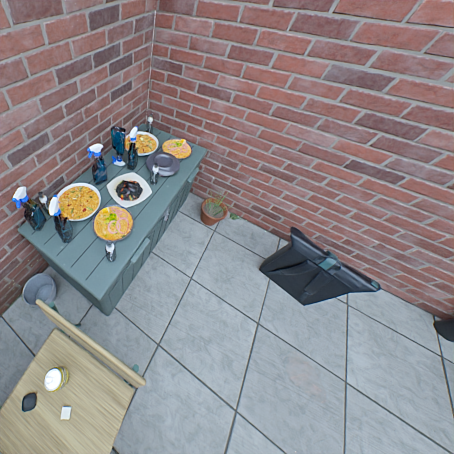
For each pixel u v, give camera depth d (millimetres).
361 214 1199
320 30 854
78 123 1074
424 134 867
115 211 1026
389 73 821
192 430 999
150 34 1233
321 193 1258
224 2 976
